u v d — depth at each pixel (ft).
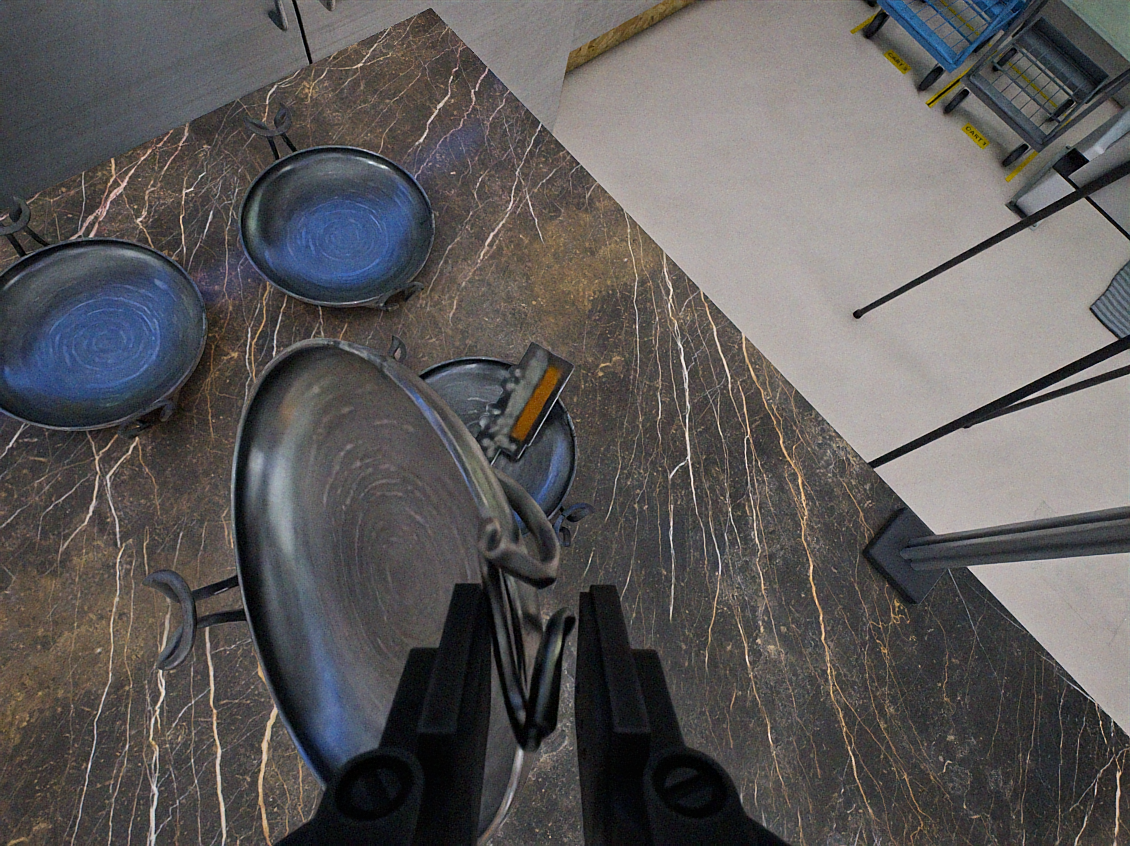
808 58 6.221
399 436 0.569
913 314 5.492
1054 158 6.447
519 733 0.305
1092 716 1.634
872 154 5.988
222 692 1.283
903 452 3.611
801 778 1.448
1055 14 6.880
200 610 1.320
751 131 5.782
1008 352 5.566
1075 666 4.758
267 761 1.262
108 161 1.582
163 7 2.158
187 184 1.604
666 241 5.228
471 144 1.806
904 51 6.528
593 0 4.735
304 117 1.728
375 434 0.596
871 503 1.700
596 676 0.298
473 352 1.613
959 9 6.915
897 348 5.347
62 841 1.164
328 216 1.607
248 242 1.495
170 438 1.412
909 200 5.897
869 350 5.285
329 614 0.708
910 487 4.958
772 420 1.719
